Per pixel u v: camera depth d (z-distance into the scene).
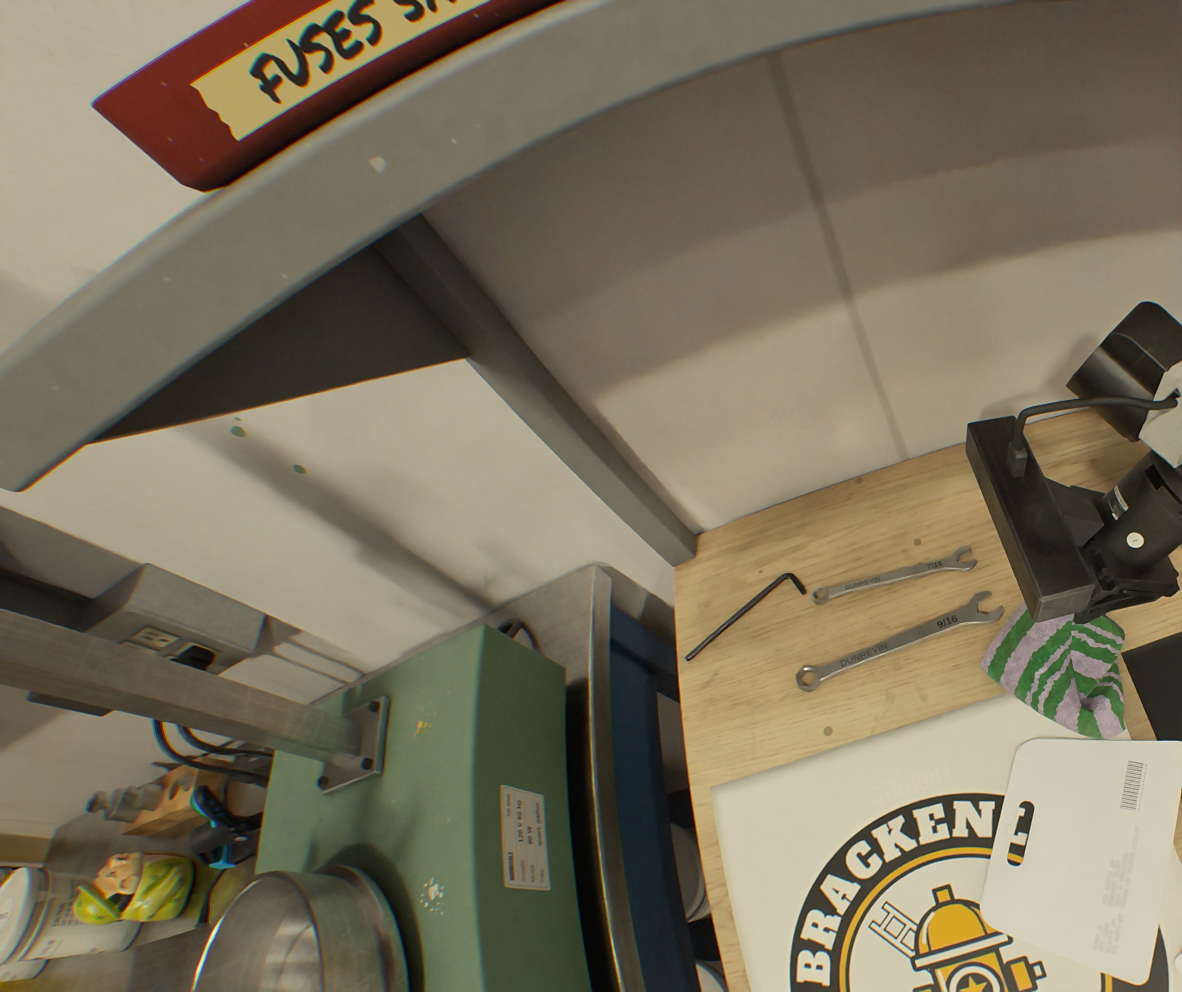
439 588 0.458
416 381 0.291
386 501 0.350
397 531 0.379
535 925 0.318
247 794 0.408
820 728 0.473
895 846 0.432
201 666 0.286
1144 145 0.371
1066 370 0.569
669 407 0.431
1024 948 0.397
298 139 0.073
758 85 0.253
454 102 0.068
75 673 0.130
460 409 0.330
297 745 0.259
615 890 0.404
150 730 0.358
